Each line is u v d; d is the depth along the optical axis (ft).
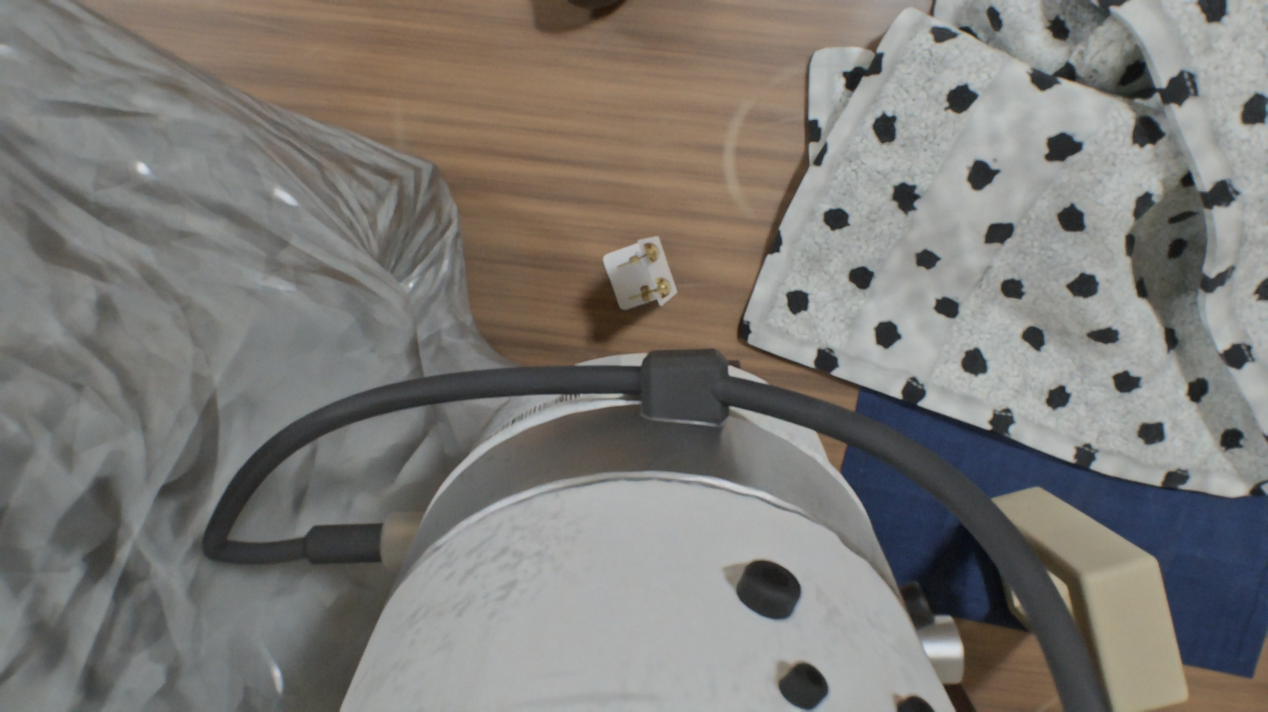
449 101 1.129
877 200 1.051
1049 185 0.987
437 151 1.138
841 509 0.363
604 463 0.335
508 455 0.371
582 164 1.135
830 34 1.105
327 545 0.496
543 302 1.160
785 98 1.117
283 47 1.126
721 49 1.111
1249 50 0.898
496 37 1.117
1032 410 1.140
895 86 1.024
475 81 1.125
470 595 0.277
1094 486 1.169
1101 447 1.142
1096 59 0.947
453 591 0.288
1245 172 0.922
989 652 1.207
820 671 0.230
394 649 0.282
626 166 1.134
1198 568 1.179
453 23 1.116
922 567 1.190
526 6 1.111
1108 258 0.996
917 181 1.021
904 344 1.136
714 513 0.304
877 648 0.271
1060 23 1.005
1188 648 1.195
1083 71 0.969
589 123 1.128
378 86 1.129
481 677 0.229
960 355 1.135
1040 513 1.073
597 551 0.278
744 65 1.113
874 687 0.248
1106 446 1.140
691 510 0.303
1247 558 1.176
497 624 0.252
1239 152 0.917
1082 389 1.127
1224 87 0.903
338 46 1.124
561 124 1.129
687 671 0.224
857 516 0.377
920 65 1.005
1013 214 1.024
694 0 1.104
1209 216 0.945
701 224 1.141
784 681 0.226
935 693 0.281
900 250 1.077
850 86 1.094
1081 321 1.061
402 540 0.489
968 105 0.981
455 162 1.139
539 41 1.116
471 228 1.150
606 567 0.268
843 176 1.062
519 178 1.140
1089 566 0.909
